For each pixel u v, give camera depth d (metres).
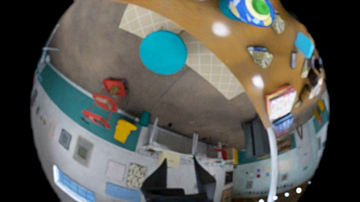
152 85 1.425
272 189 0.487
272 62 0.183
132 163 1.929
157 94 1.591
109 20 0.530
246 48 0.189
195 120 2.164
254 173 3.148
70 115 1.235
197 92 1.427
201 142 3.585
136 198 1.473
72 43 0.543
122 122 1.738
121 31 0.699
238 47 0.196
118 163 1.715
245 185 3.147
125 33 0.731
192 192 2.416
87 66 1.080
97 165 1.346
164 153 2.029
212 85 1.265
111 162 1.595
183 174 2.585
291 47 0.090
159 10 0.143
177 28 0.704
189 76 1.204
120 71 1.221
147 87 1.474
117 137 1.811
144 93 1.609
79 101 1.527
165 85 1.396
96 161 1.375
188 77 1.220
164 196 0.078
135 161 1.999
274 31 0.097
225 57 0.234
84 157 1.187
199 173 0.115
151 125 2.682
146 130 2.543
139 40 0.827
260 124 1.454
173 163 2.040
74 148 1.064
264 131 1.382
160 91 1.519
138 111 2.199
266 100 0.324
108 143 1.758
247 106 1.485
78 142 1.214
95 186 1.022
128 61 1.072
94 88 1.630
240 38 0.171
